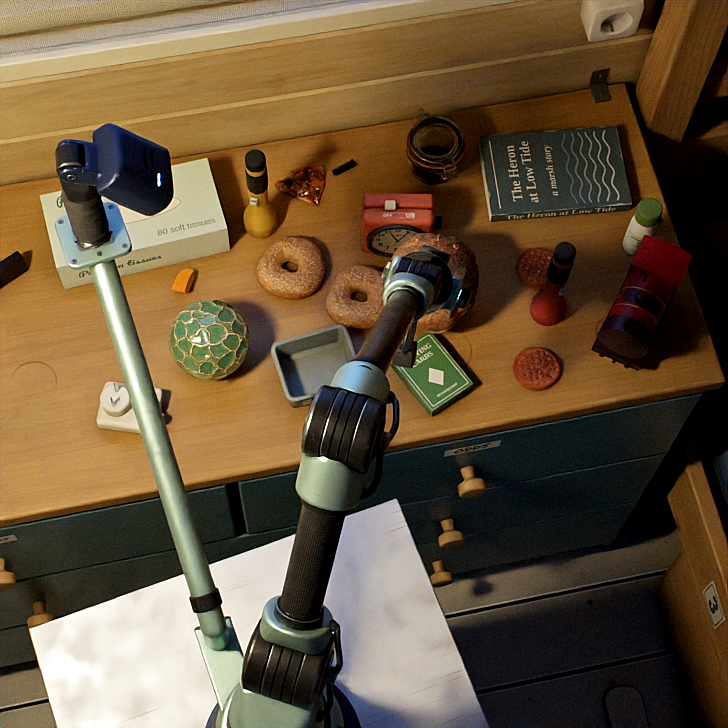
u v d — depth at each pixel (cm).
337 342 184.3
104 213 136.1
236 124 192.7
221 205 192.7
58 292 186.7
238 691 139.4
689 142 211.4
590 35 184.5
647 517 256.6
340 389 125.5
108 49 166.3
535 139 196.3
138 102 183.8
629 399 183.2
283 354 182.7
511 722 241.3
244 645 166.5
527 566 252.3
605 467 206.6
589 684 244.3
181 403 180.9
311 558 128.0
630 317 177.6
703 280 228.8
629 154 197.9
